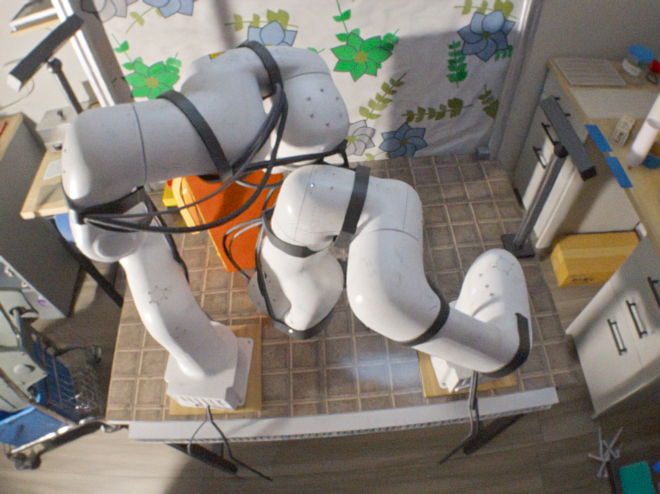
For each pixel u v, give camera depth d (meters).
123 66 0.815
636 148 1.135
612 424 1.483
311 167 0.487
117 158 0.359
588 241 1.823
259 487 1.464
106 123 0.353
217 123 0.401
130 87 0.859
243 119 0.413
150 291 0.579
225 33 0.785
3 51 1.332
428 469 1.467
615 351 1.324
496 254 0.583
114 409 0.777
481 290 0.566
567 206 1.704
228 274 0.932
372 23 0.791
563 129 0.658
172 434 0.752
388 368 0.800
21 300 1.220
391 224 0.463
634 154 1.151
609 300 1.354
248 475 1.489
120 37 0.761
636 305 1.201
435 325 0.442
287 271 0.560
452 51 0.848
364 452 1.517
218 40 0.796
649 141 1.089
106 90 0.824
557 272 1.843
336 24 0.789
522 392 0.758
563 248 1.811
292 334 0.642
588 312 1.497
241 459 1.522
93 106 1.546
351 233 0.473
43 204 1.275
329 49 0.833
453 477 1.444
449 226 0.969
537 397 0.750
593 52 1.540
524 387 0.760
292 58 0.451
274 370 0.810
